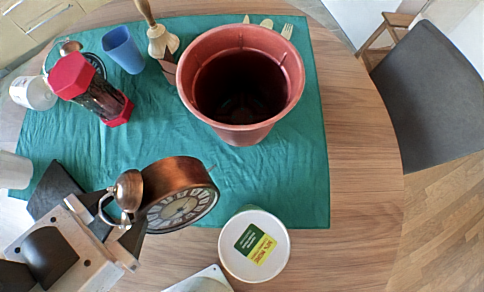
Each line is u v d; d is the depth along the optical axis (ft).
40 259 0.369
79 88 0.845
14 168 1.057
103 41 1.141
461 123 1.189
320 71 1.372
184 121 1.295
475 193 3.317
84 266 0.439
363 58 3.565
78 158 1.250
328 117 1.274
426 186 3.456
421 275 2.975
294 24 1.501
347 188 1.147
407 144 1.730
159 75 1.403
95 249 0.480
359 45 4.245
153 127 1.290
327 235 1.079
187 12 1.584
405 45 1.352
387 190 1.130
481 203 3.236
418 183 3.484
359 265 1.020
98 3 4.318
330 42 1.447
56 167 1.196
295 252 1.062
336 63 1.390
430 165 1.582
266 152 1.222
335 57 1.405
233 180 1.183
